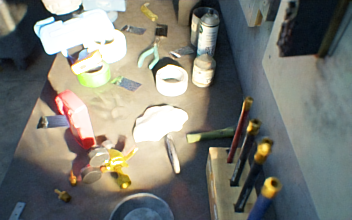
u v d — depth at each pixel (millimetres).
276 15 754
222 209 616
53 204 719
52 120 898
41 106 944
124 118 919
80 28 824
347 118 428
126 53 1156
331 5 420
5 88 2245
